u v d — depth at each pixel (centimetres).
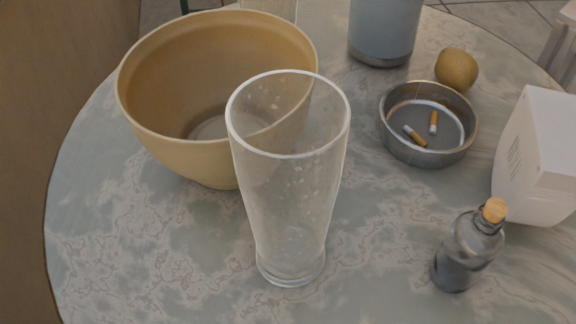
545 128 29.7
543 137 29.1
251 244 35.6
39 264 57.0
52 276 33.6
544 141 28.9
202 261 34.7
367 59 47.8
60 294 32.7
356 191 38.6
